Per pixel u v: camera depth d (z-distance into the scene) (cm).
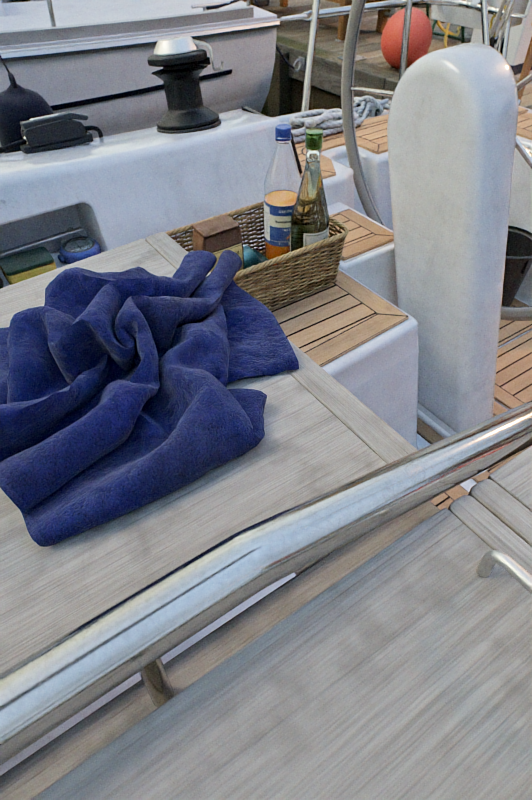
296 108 442.2
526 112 173.4
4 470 34.9
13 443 37.6
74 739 29.0
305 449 39.9
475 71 96.8
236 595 24.6
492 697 25.8
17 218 103.6
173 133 123.3
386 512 29.5
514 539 31.6
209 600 23.9
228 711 25.5
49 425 39.3
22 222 115.8
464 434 34.9
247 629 32.9
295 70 419.7
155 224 117.9
